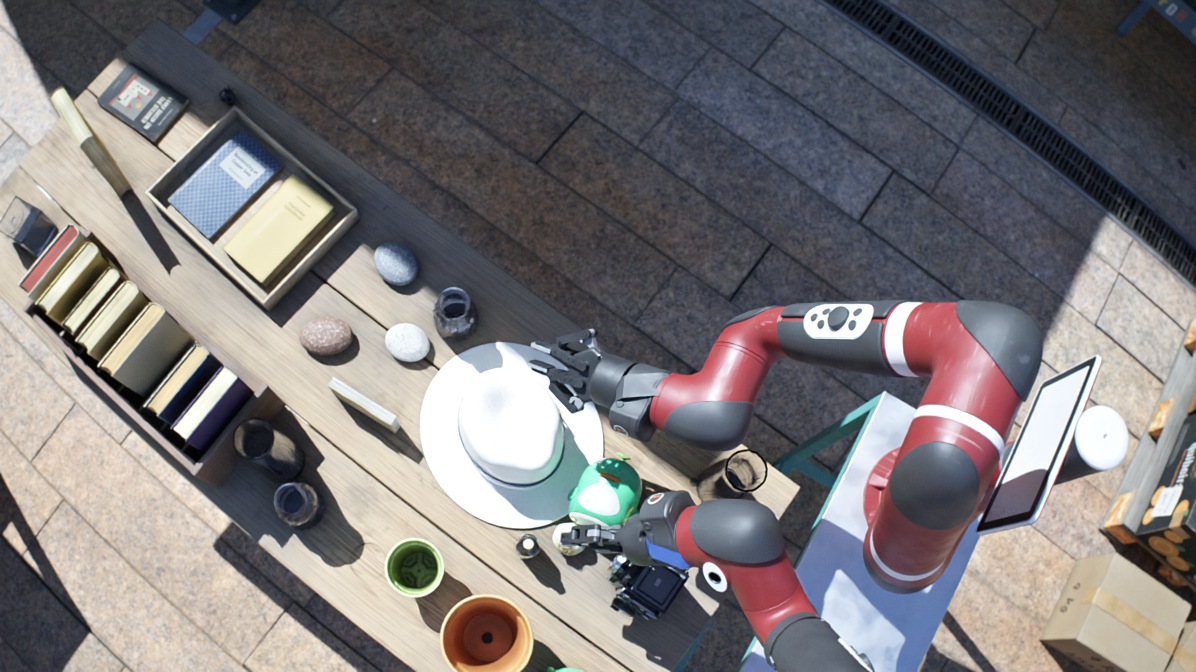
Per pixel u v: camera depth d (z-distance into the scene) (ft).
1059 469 3.655
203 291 5.462
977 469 3.018
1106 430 3.541
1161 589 7.269
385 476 5.248
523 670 5.007
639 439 4.341
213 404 4.621
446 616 5.056
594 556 5.219
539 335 5.557
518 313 5.585
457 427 5.356
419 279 5.595
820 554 5.311
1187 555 7.131
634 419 4.277
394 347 5.370
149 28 5.955
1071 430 3.707
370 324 5.492
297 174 5.704
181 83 5.849
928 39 9.456
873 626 5.212
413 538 4.893
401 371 5.428
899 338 3.516
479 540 5.192
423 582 5.092
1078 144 9.254
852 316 3.735
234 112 5.692
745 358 4.223
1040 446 3.918
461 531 5.198
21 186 5.553
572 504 5.044
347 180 5.739
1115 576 7.277
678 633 5.131
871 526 4.267
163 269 5.479
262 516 5.121
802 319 3.990
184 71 5.876
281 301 5.486
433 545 4.892
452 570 5.132
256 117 5.816
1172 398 8.180
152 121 5.713
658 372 4.368
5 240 5.439
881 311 3.631
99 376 4.911
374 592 5.059
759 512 3.871
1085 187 9.509
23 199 5.529
